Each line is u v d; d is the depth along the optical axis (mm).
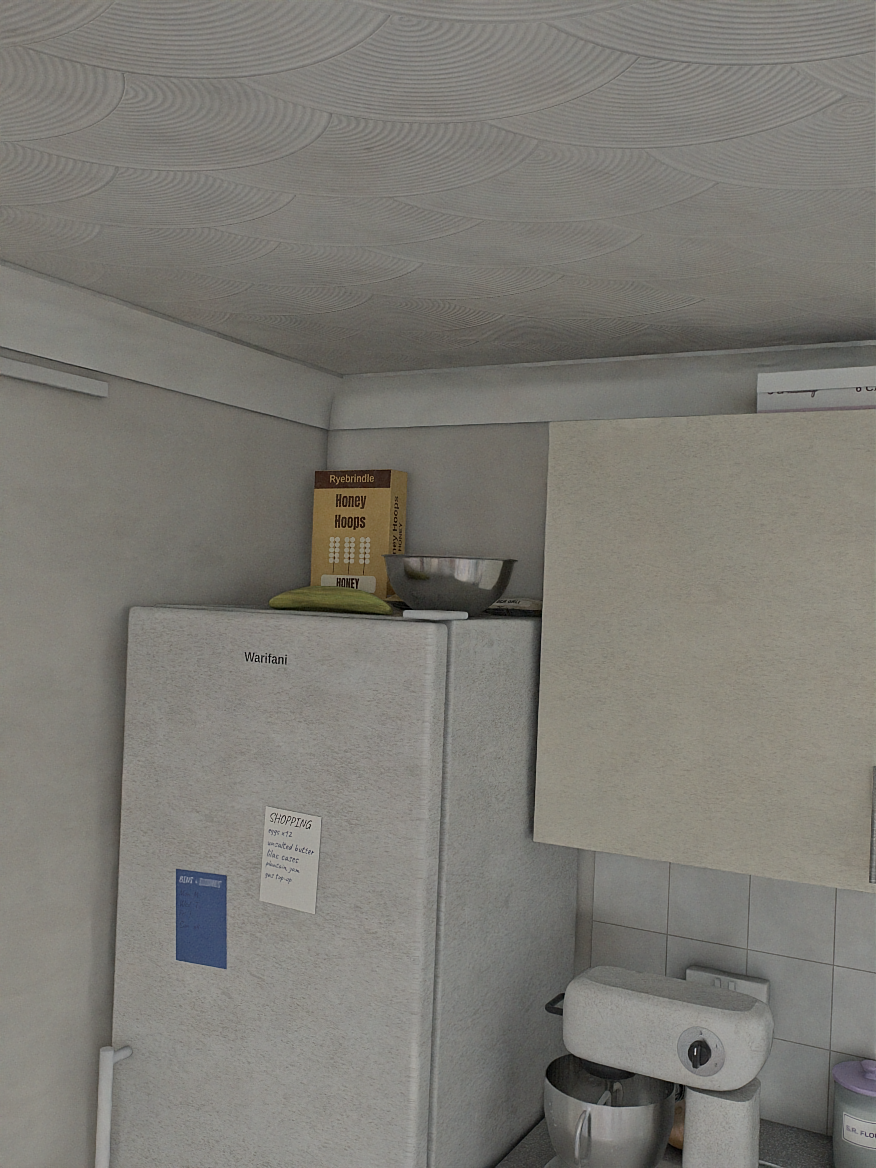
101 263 1606
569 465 1902
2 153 1198
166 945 1846
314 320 1903
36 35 932
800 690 1715
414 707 1633
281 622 1749
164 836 1852
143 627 1883
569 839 1888
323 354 2183
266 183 1257
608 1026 1677
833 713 1692
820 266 1485
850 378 1755
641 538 1839
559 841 1896
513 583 2300
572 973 2154
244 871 1773
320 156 1171
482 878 1790
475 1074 1792
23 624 1790
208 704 1814
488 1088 1837
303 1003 1715
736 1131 1596
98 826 1948
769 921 2037
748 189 1217
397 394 2400
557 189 1240
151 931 1862
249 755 1773
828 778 1693
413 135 1107
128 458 1981
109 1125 1833
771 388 1818
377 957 1654
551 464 1917
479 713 1761
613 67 948
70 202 1348
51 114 1091
